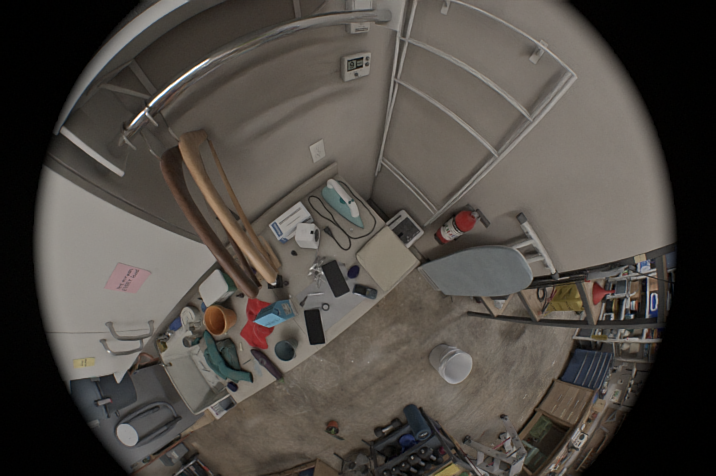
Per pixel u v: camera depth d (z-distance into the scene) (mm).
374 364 1513
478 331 1587
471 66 339
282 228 795
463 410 1333
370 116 769
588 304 367
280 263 825
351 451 1206
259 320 537
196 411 615
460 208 882
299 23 115
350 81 515
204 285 670
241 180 577
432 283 1621
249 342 714
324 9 219
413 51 436
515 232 637
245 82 304
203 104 270
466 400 1370
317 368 1489
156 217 169
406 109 710
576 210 318
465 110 491
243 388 654
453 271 1088
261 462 1053
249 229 265
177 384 653
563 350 1420
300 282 809
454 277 1124
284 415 1318
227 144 421
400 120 795
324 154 797
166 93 85
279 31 113
